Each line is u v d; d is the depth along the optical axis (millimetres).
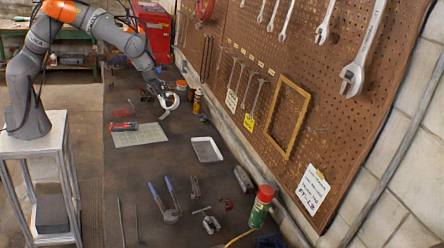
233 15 1500
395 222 674
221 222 1167
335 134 850
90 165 2594
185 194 1272
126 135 1596
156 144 1574
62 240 1701
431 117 577
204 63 1994
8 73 1161
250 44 1334
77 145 2816
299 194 1029
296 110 1024
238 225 1168
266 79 1216
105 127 1638
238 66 1469
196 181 1328
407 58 607
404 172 655
